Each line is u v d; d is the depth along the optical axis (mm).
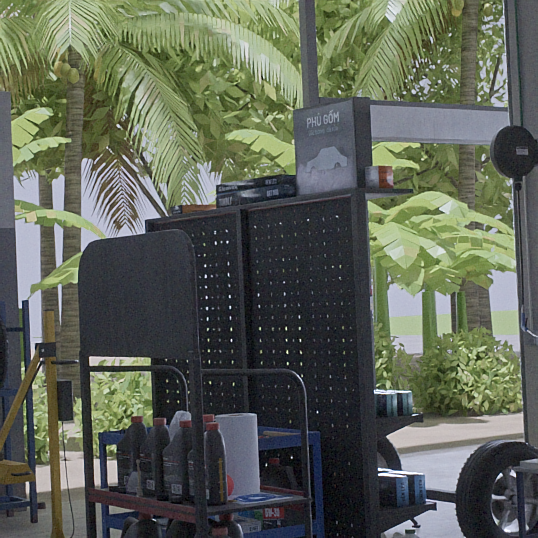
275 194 6161
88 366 4405
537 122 9210
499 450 7412
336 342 5792
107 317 4256
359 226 5616
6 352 9282
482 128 12514
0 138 10039
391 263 15026
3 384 9386
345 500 5768
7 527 9306
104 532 6188
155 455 4203
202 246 6657
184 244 3864
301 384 4033
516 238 9499
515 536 7451
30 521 9461
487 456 7386
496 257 17731
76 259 14728
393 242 14980
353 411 5708
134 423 4346
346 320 5732
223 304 6514
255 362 6302
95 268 4315
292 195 6136
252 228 6295
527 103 9281
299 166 6084
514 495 7486
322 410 5886
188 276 3851
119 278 4186
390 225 15338
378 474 5888
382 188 5690
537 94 9203
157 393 7026
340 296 5762
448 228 17109
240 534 4203
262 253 6233
